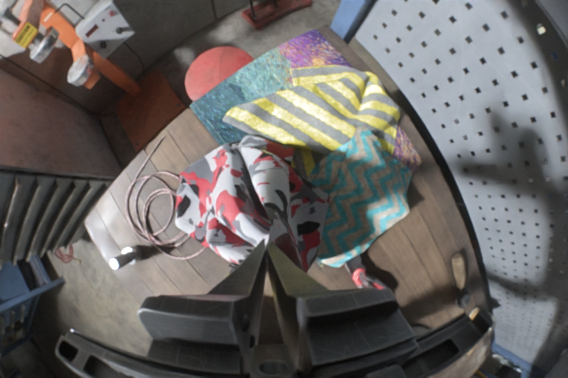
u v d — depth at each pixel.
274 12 1.208
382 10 0.243
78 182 0.617
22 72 0.264
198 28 1.114
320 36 0.332
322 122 0.302
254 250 0.101
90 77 0.448
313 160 0.317
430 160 0.356
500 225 0.283
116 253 0.275
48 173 0.421
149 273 0.283
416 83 0.308
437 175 0.358
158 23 0.830
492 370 1.659
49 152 0.444
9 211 0.236
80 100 0.774
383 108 0.308
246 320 0.053
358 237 0.302
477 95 0.207
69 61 0.515
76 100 0.743
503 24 0.095
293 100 0.311
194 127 0.302
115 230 0.277
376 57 0.344
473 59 0.174
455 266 0.340
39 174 0.372
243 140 0.294
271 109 0.311
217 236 0.247
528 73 0.103
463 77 0.211
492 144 0.228
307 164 0.316
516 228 0.237
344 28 0.316
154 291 0.282
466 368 0.387
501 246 0.297
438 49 0.217
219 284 0.069
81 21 0.354
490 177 0.265
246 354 0.053
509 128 0.180
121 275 0.274
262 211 0.244
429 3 0.167
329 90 0.310
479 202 0.323
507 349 0.326
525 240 0.217
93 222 0.269
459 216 0.365
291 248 0.310
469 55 0.176
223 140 0.306
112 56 0.760
